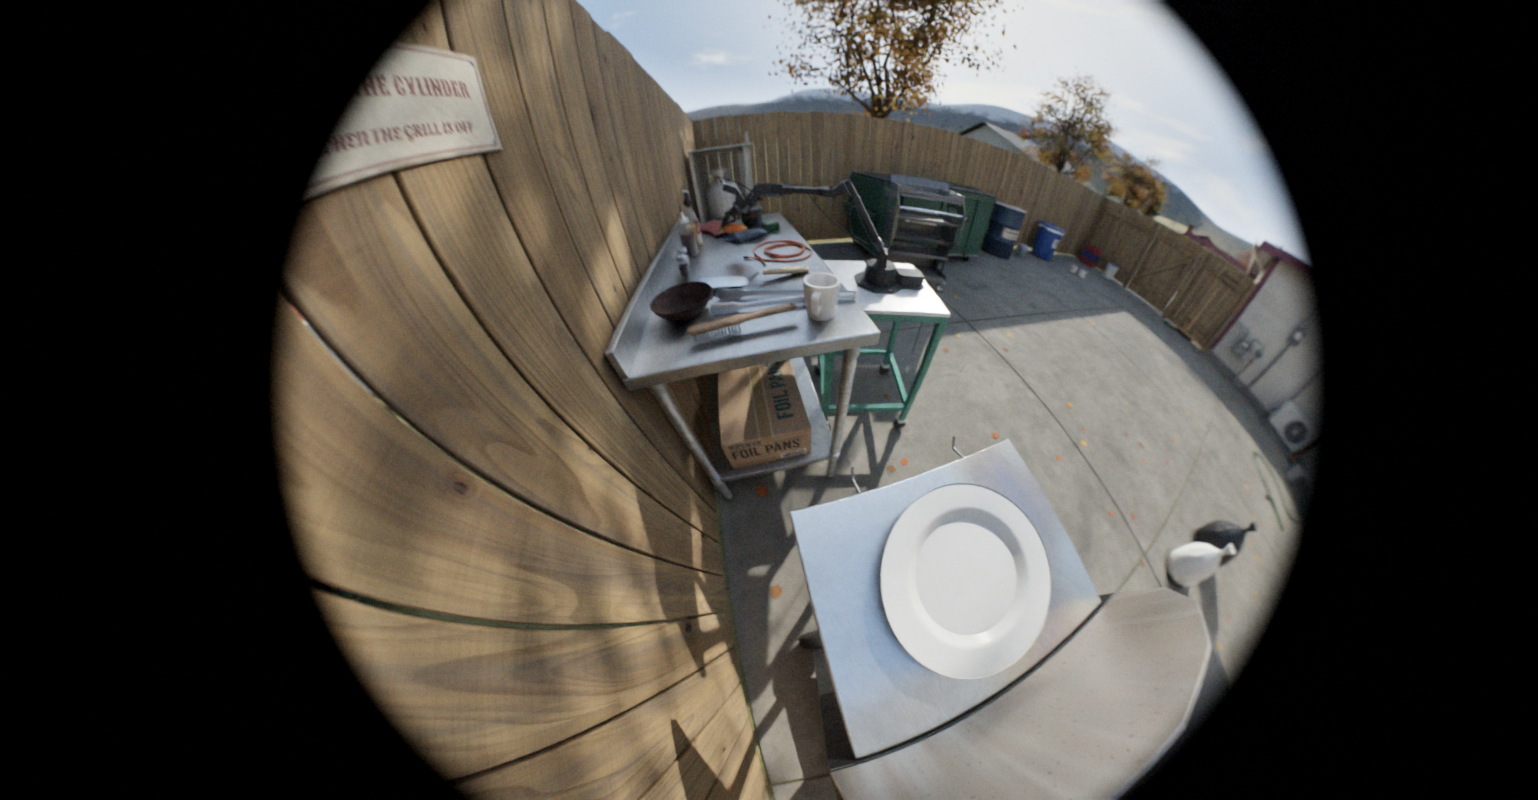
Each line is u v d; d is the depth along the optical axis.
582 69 0.286
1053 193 3.343
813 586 0.279
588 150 0.392
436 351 0.131
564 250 0.355
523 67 0.145
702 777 0.218
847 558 0.301
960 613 0.233
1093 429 1.329
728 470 1.068
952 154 2.839
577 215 0.387
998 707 0.134
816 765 0.442
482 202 0.167
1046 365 1.800
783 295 0.737
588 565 0.290
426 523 0.092
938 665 0.188
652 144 0.845
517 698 0.089
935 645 0.205
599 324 0.477
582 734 0.122
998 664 0.172
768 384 1.120
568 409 0.346
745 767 0.357
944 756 0.101
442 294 0.134
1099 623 0.155
